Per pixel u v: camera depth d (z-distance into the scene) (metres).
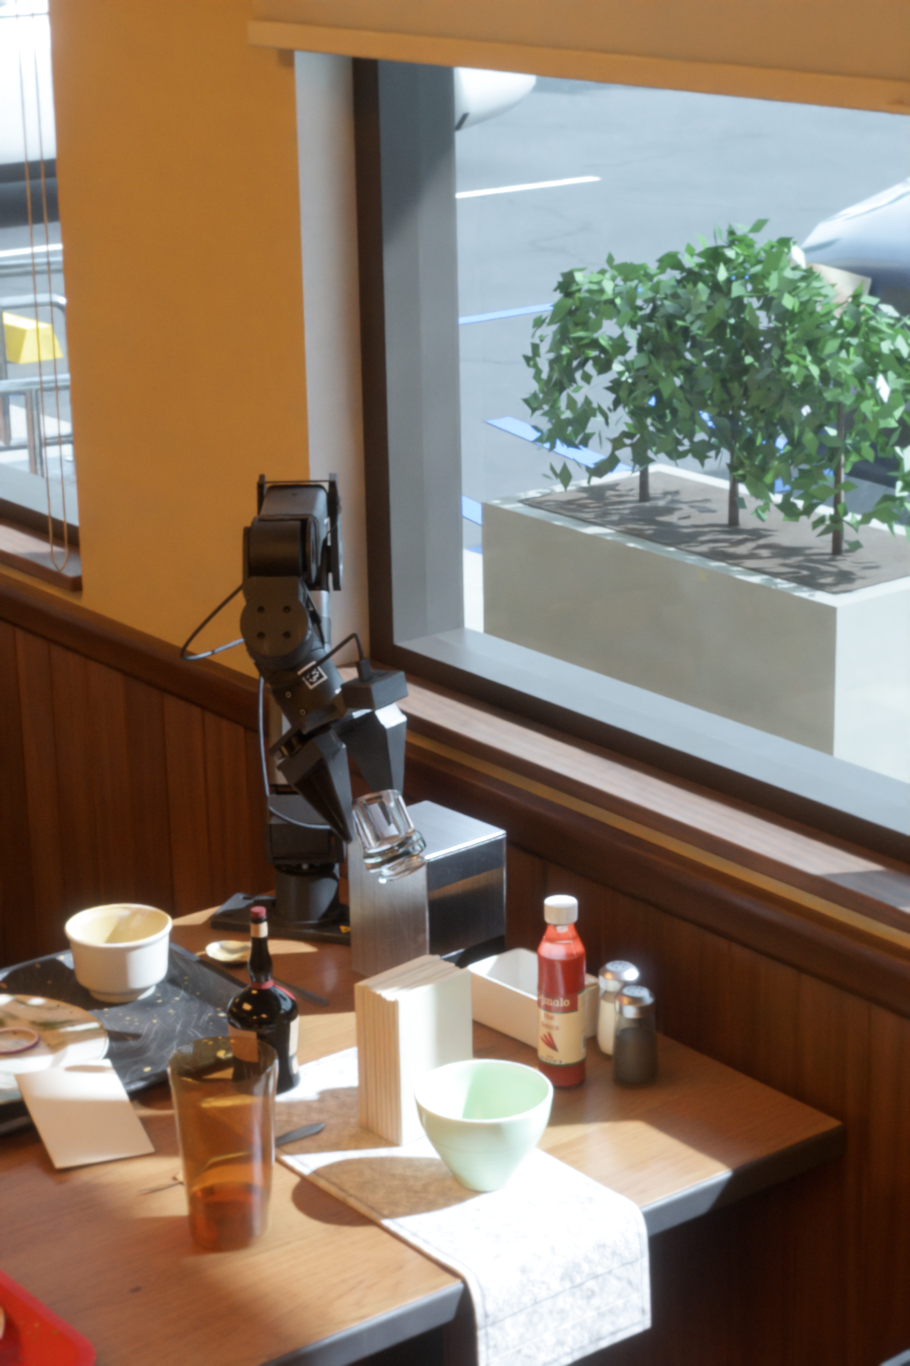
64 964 2.695
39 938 3.687
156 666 3.273
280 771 2.735
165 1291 2.130
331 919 2.780
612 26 2.395
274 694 2.503
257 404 3.014
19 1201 2.270
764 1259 2.609
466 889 2.694
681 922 2.606
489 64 2.524
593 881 2.701
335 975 2.689
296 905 2.770
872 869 2.442
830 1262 2.534
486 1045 2.534
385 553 3.002
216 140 2.974
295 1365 2.047
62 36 3.184
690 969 2.610
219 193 2.990
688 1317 2.721
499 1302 2.148
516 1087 2.305
